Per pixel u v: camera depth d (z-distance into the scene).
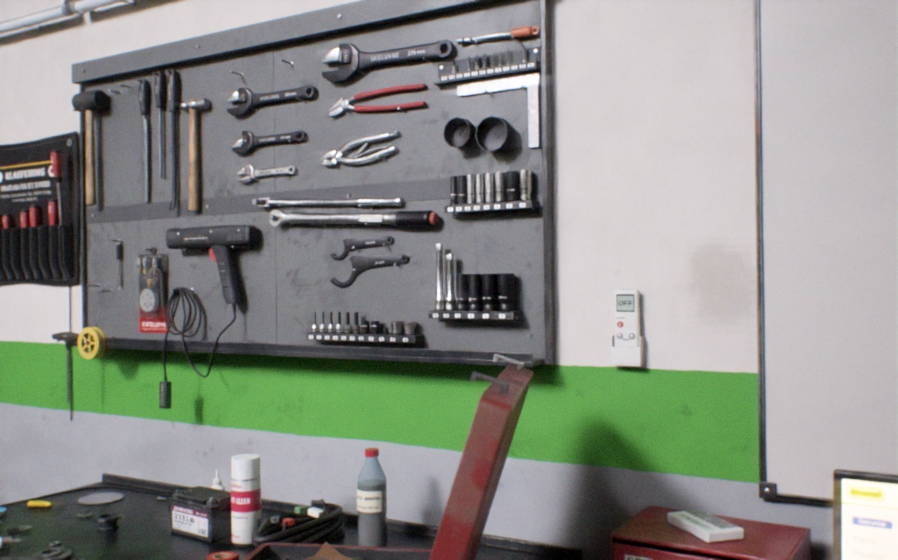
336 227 2.055
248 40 2.158
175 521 1.932
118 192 2.458
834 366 1.502
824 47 1.507
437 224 1.909
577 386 1.764
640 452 1.696
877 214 1.466
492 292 1.797
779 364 1.548
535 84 1.776
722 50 1.611
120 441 2.492
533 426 1.815
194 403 2.336
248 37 2.157
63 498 2.261
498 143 1.808
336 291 2.056
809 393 1.523
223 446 2.280
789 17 1.537
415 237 1.939
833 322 1.502
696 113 1.636
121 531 1.952
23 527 1.976
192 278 2.306
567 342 1.775
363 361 2.043
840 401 1.497
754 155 1.582
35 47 2.689
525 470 1.825
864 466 1.478
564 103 1.775
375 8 1.957
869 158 1.472
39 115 2.680
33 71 2.695
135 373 2.458
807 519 1.539
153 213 2.381
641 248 1.693
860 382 1.481
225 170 2.241
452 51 1.873
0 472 2.796
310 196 2.093
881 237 1.463
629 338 1.679
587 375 1.752
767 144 1.557
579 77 1.758
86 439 2.571
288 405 2.163
